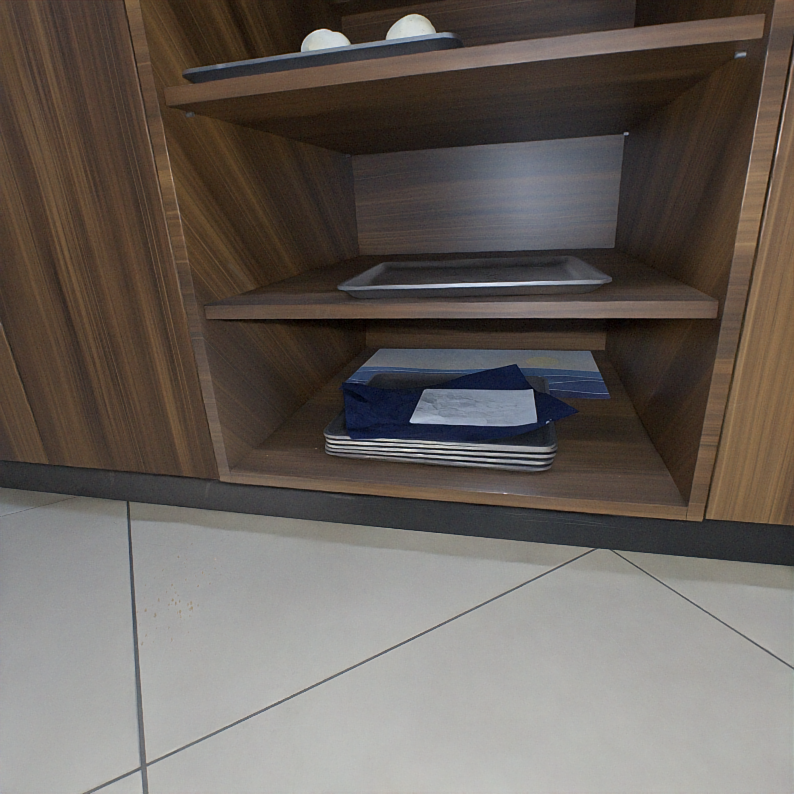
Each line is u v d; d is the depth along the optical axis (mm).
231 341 689
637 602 598
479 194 1099
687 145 600
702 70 508
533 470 638
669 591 612
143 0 504
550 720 466
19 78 558
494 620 585
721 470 535
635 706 474
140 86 532
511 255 1017
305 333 925
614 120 813
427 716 477
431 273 770
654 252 741
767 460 520
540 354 1149
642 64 477
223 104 553
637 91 598
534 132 910
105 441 730
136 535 781
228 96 524
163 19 533
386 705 490
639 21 881
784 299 463
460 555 698
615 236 1065
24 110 571
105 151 566
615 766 424
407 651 550
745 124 440
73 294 648
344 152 1061
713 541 651
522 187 1074
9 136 587
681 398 595
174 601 640
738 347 489
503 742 449
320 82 499
